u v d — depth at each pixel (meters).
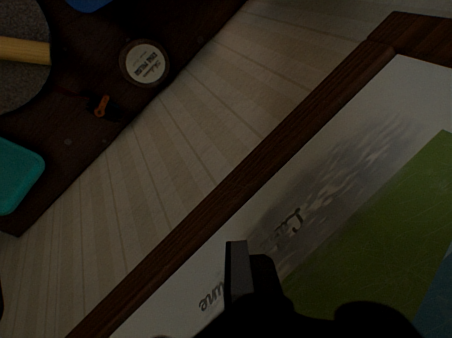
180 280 0.275
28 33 0.444
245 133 0.354
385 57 0.263
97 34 0.487
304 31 0.393
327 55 0.341
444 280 0.164
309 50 0.366
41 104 0.502
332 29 0.361
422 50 0.240
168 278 0.285
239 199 0.274
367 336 0.052
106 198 0.471
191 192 0.355
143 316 0.279
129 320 0.286
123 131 0.572
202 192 0.343
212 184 0.340
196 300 0.253
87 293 0.370
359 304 0.059
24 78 0.466
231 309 0.063
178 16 0.519
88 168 0.577
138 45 0.493
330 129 0.266
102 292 0.353
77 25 0.471
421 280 0.170
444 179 0.191
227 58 0.480
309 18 0.403
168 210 0.362
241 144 0.347
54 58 0.480
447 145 0.201
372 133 0.239
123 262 0.360
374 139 0.235
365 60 0.270
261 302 0.062
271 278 0.085
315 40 0.369
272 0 0.495
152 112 0.540
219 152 0.364
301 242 0.224
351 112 0.262
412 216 0.190
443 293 0.162
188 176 0.375
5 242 0.630
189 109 0.465
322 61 0.341
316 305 0.196
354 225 0.209
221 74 0.464
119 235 0.395
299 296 0.205
